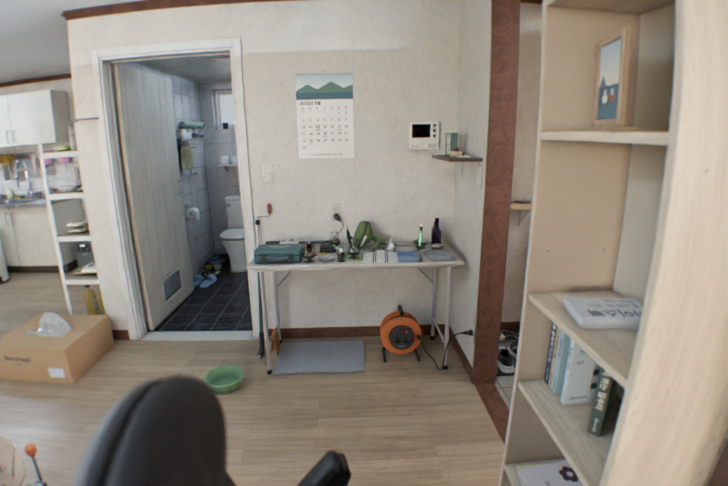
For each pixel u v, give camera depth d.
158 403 0.272
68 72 4.215
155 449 0.232
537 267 0.988
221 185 4.705
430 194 2.652
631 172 0.924
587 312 0.827
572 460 0.778
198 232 4.394
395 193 2.645
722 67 0.474
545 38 0.853
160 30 2.354
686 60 0.473
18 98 4.073
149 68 3.251
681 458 0.642
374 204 2.660
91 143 2.514
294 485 1.620
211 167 4.650
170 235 3.332
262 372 2.464
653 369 0.588
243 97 2.462
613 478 0.644
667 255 0.540
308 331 2.876
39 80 4.311
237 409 2.114
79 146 2.544
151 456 0.225
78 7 2.233
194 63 3.382
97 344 2.577
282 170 2.591
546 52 0.861
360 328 2.879
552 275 0.995
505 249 2.099
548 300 0.956
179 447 0.250
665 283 0.551
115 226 2.645
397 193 2.645
